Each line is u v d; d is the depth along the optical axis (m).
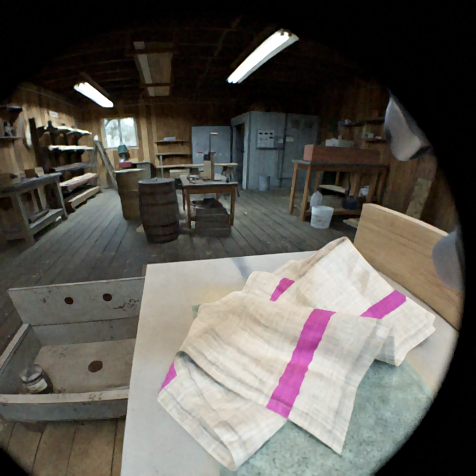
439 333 0.209
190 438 0.145
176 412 0.154
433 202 3.171
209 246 2.790
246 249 2.670
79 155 6.059
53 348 1.259
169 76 3.667
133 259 2.514
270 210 4.227
